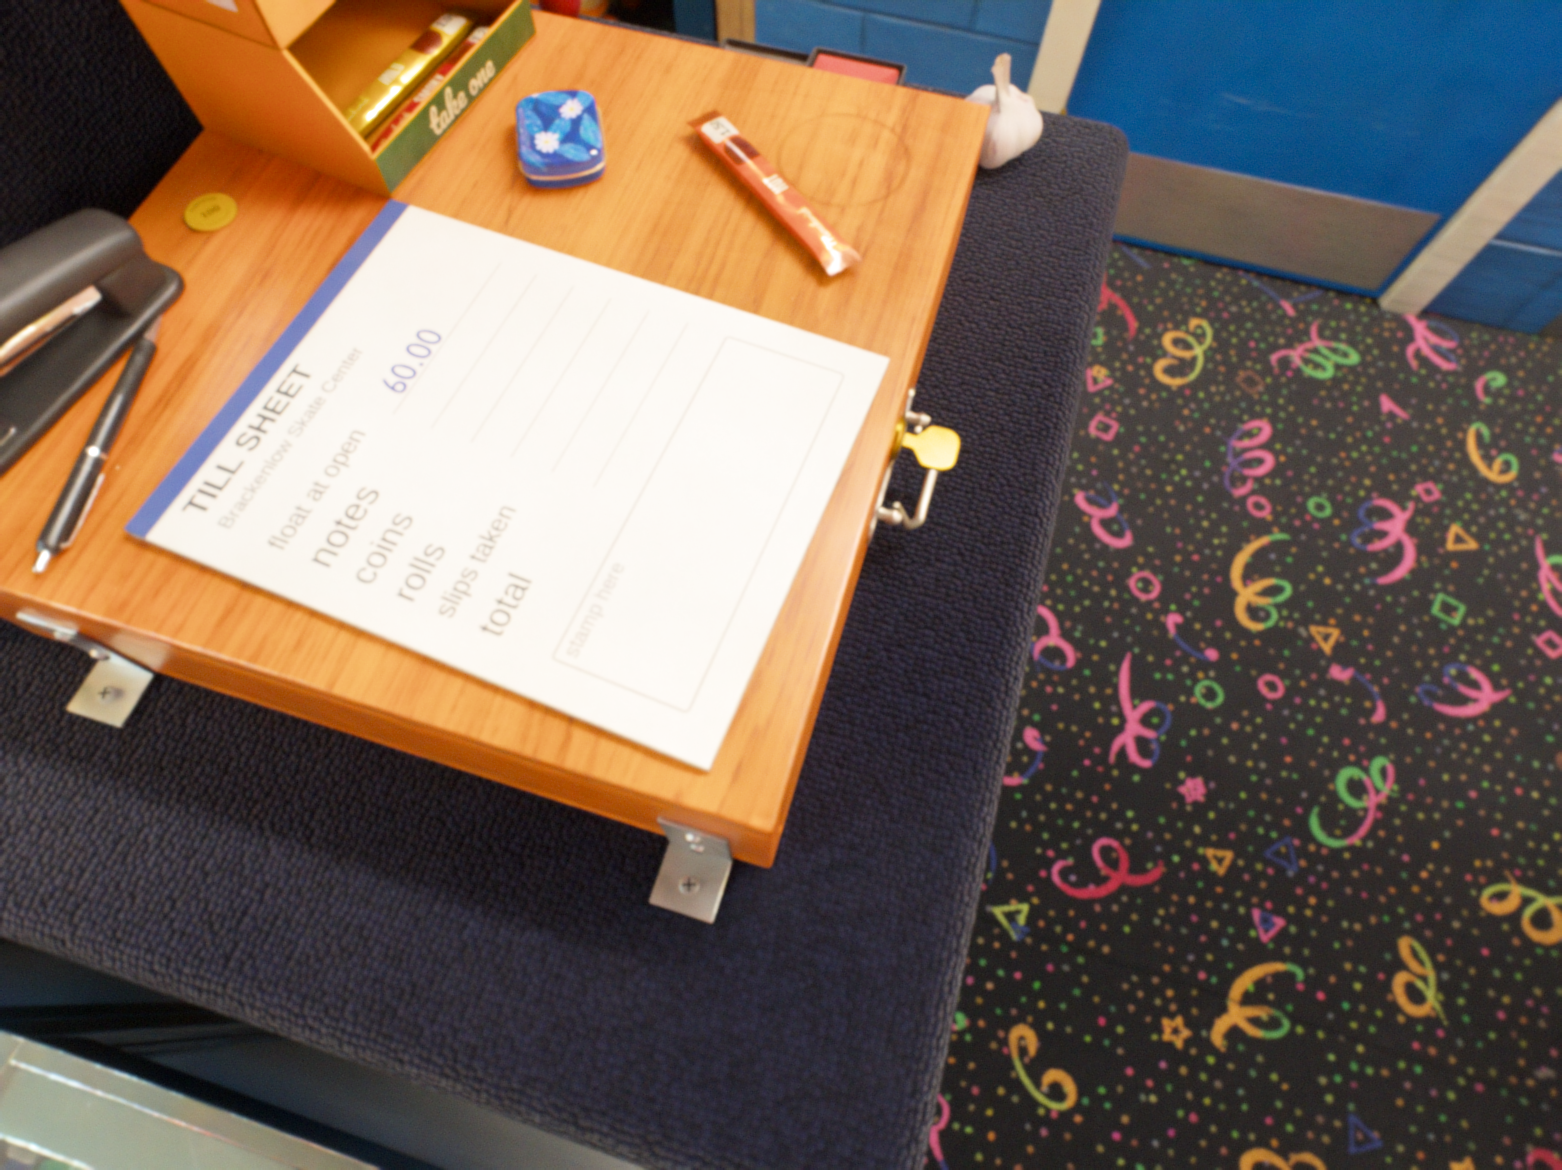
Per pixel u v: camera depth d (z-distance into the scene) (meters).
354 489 0.406
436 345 0.440
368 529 0.397
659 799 0.357
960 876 0.447
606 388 0.429
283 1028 0.424
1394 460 1.784
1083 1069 1.335
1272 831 1.481
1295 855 1.465
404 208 0.478
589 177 0.490
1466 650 1.616
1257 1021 1.363
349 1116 0.583
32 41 0.478
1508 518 1.730
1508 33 1.461
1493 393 1.853
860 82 0.530
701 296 0.461
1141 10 1.584
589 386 0.430
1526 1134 1.306
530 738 0.364
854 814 0.458
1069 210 0.635
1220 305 1.950
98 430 0.414
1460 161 1.651
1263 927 1.419
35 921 0.437
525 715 0.368
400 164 0.484
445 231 0.472
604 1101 0.404
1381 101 1.600
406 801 0.460
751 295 0.461
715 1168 0.396
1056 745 1.541
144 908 0.438
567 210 0.486
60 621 0.423
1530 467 1.778
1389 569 1.683
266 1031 0.728
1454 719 1.562
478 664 0.371
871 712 0.481
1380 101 1.601
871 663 0.492
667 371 0.434
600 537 0.396
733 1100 0.405
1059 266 0.613
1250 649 1.615
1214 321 1.931
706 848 0.428
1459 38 1.485
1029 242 0.622
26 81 0.480
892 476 0.542
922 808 0.459
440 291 0.454
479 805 0.459
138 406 0.432
